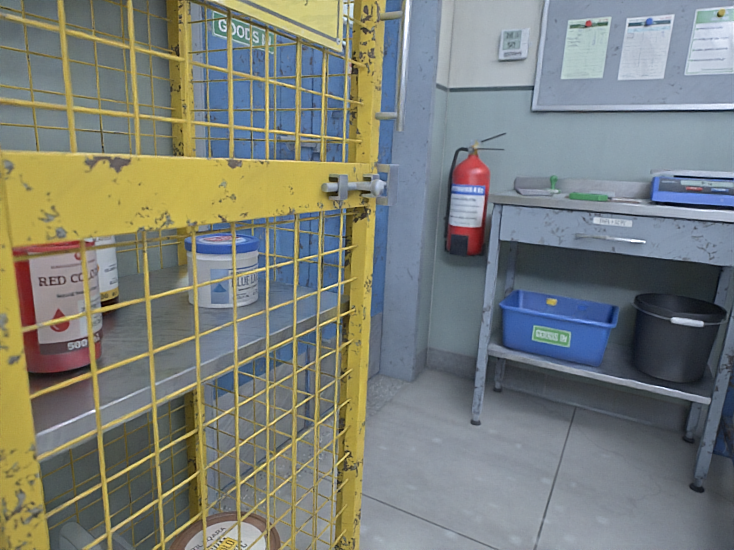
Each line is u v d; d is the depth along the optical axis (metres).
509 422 1.953
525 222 1.675
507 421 1.960
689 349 1.587
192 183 0.426
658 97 1.760
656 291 1.893
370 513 1.414
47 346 0.456
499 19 1.989
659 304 1.799
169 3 0.866
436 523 1.386
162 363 0.506
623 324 1.971
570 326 1.720
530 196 1.660
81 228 0.346
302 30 0.520
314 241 1.686
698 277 1.818
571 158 1.953
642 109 1.785
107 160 0.355
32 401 0.419
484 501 1.487
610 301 1.979
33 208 0.317
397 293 2.217
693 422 1.850
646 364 1.676
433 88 1.984
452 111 2.149
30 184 0.313
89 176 0.346
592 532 1.380
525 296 2.046
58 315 0.455
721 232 1.414
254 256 0.714
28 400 0.332
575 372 1.702
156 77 0.861
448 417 1.970
